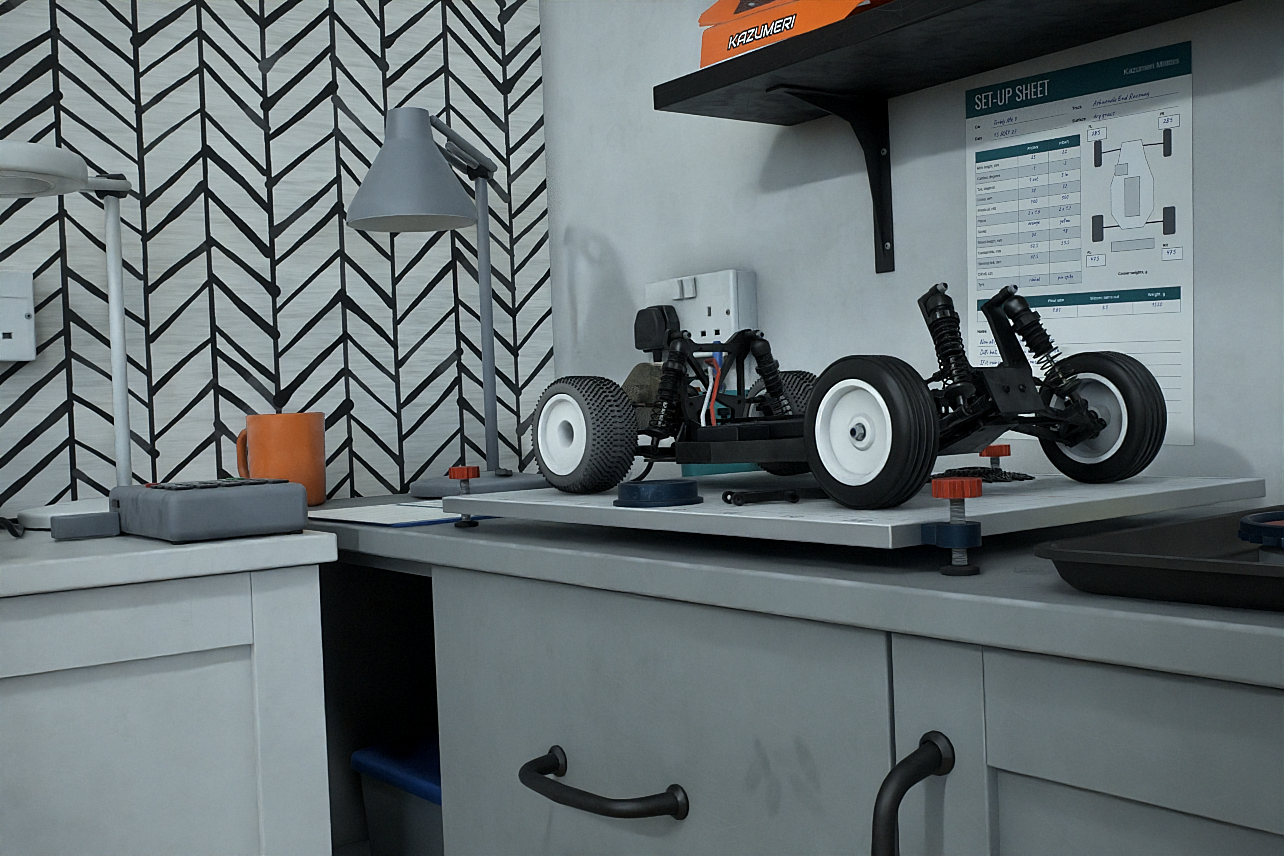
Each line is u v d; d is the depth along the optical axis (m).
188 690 0.997
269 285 1.473
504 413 1.647
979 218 1.145
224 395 1.441
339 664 1.465
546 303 1.685
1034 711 0.581
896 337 1.228
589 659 0.857
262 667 1.023
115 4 1.379
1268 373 0.947
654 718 0.803
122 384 1.285
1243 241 0.958
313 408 1.501
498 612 0.947
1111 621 0.534
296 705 1.038
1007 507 0.728
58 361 1.342
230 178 1.448
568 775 0.882
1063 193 1.077
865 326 1.258
